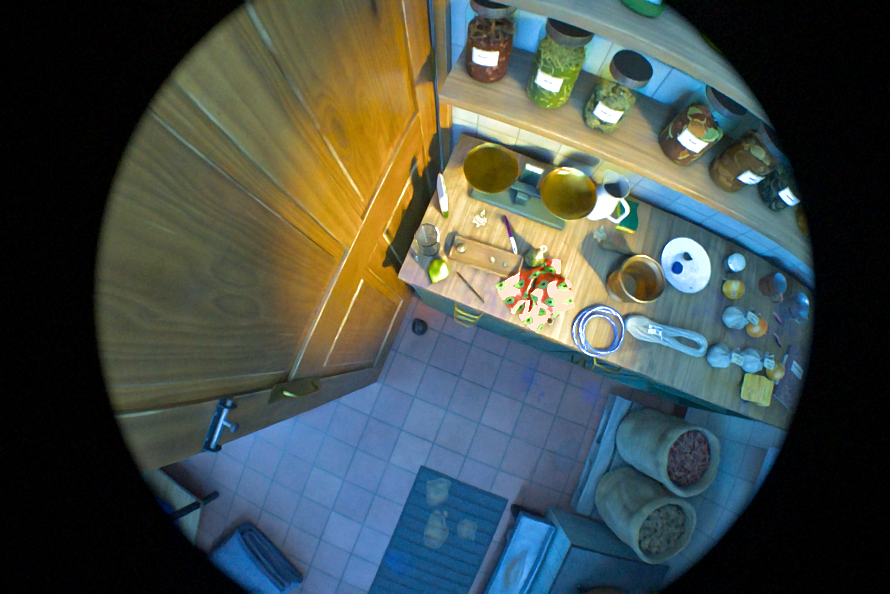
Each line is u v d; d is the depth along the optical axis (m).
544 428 1.762
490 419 1.772
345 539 1.655
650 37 0.409
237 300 0.483
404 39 0.657
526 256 1.001
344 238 0.763
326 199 0.621
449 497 1.694
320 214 0.622
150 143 0.256
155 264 0.318
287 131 0.442
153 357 0.352
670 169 0.674
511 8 0.530
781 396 0.932
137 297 0.306
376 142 0.735
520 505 1.689
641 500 1.275
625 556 1.299
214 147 0.346
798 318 0.935
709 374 0.973
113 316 0.278
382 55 0.596
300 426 1.766
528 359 1.828
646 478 1.443
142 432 0.349
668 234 1.056
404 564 1.626
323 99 0.492
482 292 1.023
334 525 1.669
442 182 0.901
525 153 1.133
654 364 0.981
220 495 1.687
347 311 0.990
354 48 0.505
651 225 1.062
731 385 0.965
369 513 1.683
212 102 0.305
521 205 1.043
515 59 0.725
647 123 0.695
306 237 0.616
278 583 1.417
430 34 0.787
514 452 1.741
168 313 0.359
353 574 1.618
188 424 0.445
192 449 0.468
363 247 0.895
